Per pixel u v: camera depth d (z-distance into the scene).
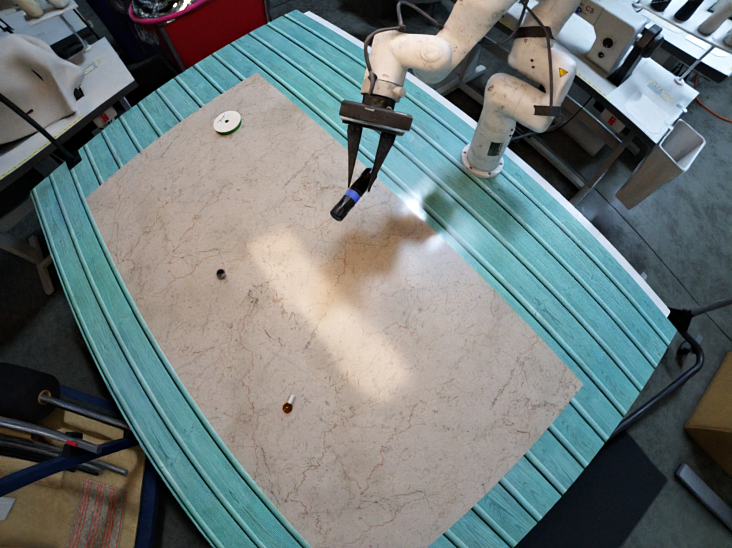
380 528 0.727
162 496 1.395
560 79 0.687
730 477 1.373
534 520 0.720
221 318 0.893
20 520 1.171
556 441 0.784
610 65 1.200
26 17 1.124
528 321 0.886
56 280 1.755
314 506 0.745
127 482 1.233
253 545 0.710
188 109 1.140
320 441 0.796
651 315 0.883
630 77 1.243
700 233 1.830
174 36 1.509
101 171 1.065
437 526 0.726
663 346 0.852
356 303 0.905
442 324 0.885
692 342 1.447
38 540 1.147
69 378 1.569
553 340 0.868
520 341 0.868
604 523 1.322
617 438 1.455
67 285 0.926
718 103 2.241
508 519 0.725
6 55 0.985
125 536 1.157
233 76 1.188
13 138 1.133
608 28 1.099
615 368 0.838
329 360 0.859
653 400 1.363
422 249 0.951
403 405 0.823
